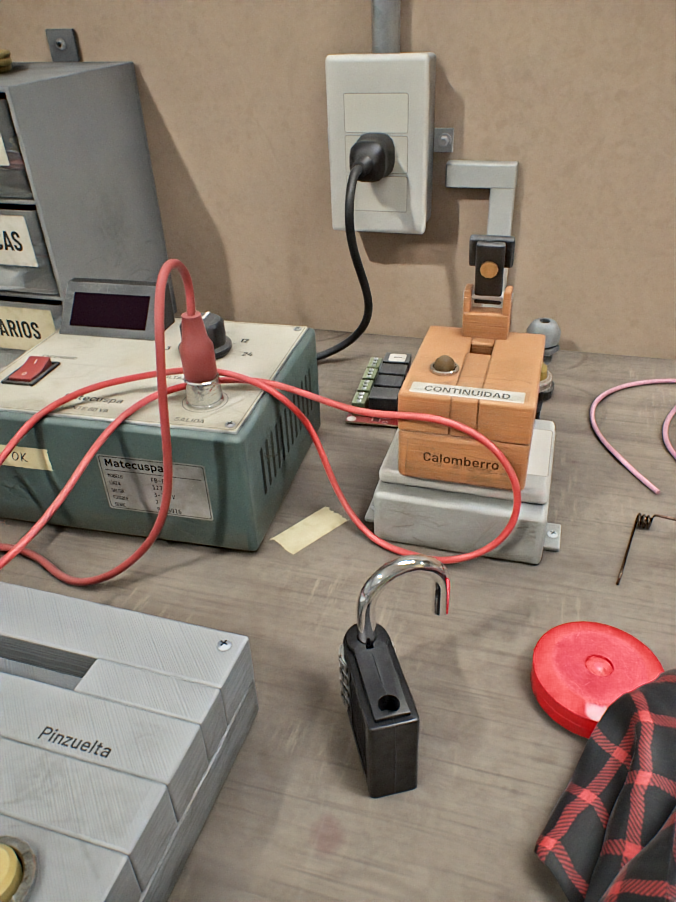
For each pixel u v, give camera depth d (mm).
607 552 366
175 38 534
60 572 363
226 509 357
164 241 623
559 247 534
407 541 375
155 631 272
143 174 580
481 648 317
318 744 281
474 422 330
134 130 561
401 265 577
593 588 346
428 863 242
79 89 495
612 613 332
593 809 243
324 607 342
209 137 566
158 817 217
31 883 195
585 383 517
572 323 562
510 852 244
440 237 556
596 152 494
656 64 458
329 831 252
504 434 329
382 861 243
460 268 564
